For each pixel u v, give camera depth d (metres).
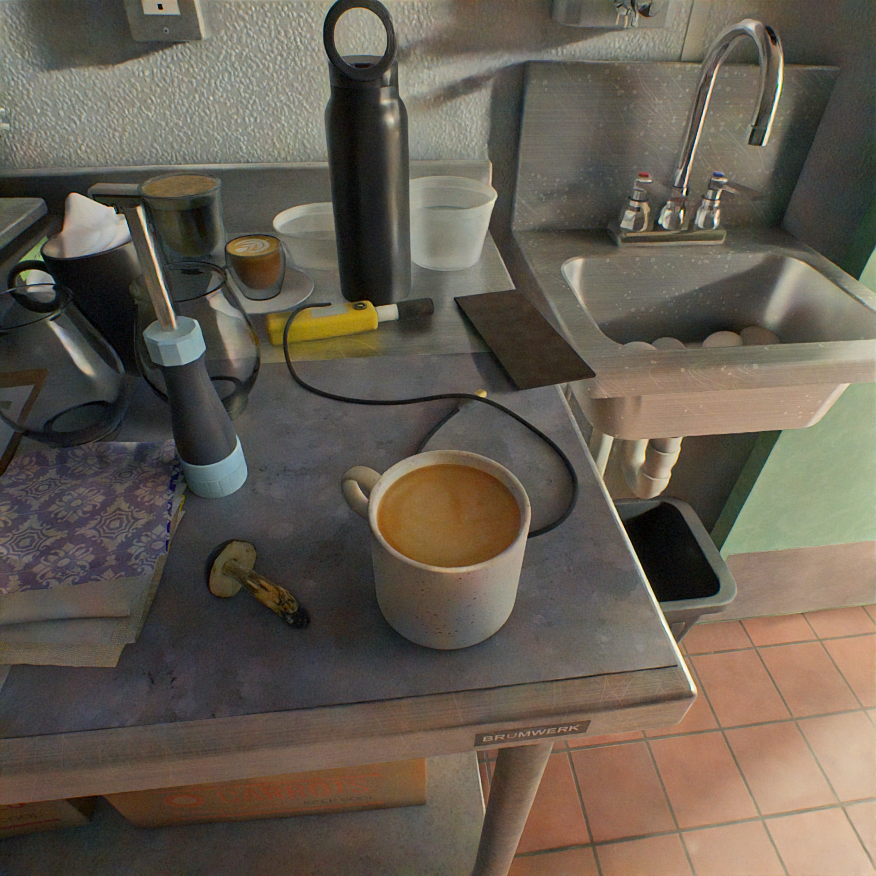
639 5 0.553
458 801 0.861
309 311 0.560
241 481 0.406
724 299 0.804
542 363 0.525
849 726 1.169
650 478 0.849
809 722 1.175
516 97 0.716
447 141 0.739
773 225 0.845
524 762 0.450
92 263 0.425
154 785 0.297
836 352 0.588
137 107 0.672
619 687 0.311
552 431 0.466
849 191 0.849
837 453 0.998
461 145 0.744
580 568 0.366
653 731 1.157
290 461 0.433
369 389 0.502
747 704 1.201
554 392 0.505
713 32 0.695
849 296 0.687
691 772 1.100
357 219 0.552
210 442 0.372
